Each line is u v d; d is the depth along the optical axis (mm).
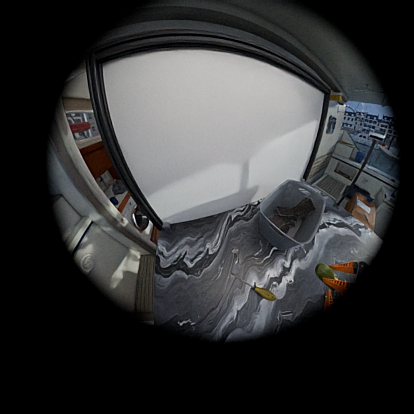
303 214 451
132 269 569
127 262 564
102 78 140
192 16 197
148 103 251
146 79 212
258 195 678
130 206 881
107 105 189
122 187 876
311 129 577
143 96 234
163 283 234
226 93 321
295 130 520
